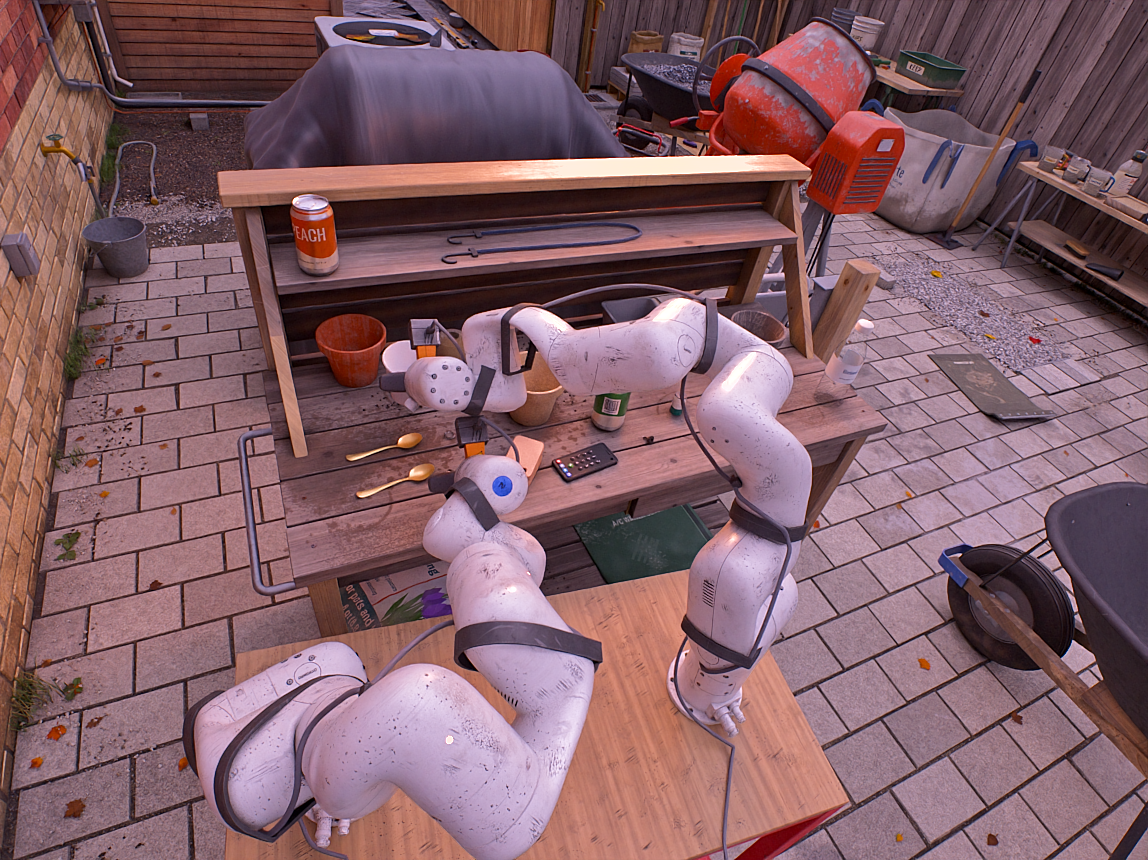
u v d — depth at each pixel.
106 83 3.937
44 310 2.309
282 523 2.081
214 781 0.519
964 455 2.847
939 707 1.928
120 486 2.090
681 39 5.792
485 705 0.478
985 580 1.966
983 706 1.949
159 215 3.366
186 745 0.627
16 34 2.540
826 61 2.558
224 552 1.976
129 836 1.410
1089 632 1.536
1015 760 1.836
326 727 0.502
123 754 1.528
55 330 2.388
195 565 1.926
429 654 1.028
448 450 1.178
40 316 2.270
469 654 0.541
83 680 1.636
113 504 2.036
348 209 1.160
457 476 0.884
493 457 0.805
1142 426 3.233
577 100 2.187
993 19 4.591
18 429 1.904
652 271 1.575
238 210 1.045
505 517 1.084
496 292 1.420
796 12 6.194
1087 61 4.119
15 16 2.564
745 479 0.728
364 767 0.426
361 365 1.221
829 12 5.855
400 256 1.171
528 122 2.090
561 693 0.547
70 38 3.428
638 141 4.936
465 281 1.368
